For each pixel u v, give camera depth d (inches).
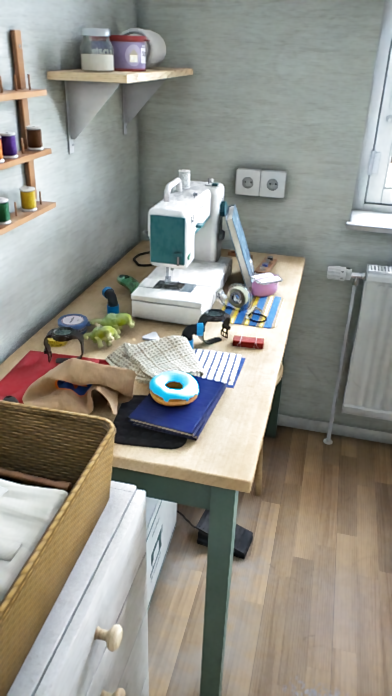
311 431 90.66
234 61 69.75
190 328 51.24
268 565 66.79
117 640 29.41
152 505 58.64
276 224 77.57
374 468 83.00
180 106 73.72
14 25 45.50
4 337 50.68
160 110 74.58
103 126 65.11
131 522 33.78
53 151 54.59
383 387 80.42
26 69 48.07
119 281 63.99
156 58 61.96
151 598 61.73
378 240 75.14
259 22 67.18
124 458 38.62
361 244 75.93
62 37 53.19
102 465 31.53
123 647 36.09
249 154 74.29
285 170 74.07
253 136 73.15
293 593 63.43
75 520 28.65
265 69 69.29
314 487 79.00
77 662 27.75
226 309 60.83
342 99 68.68
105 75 49.97
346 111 69.16
